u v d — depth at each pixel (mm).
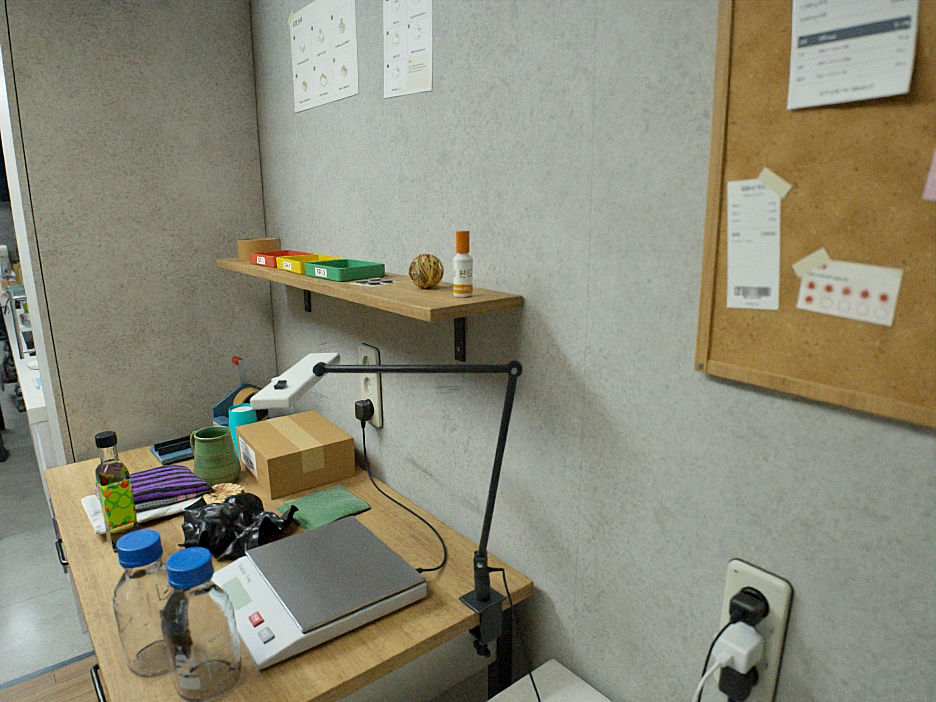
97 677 854
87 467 1384
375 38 1103
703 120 650
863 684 606
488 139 916
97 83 1335
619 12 707
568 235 825
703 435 713
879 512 573
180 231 1508
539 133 835
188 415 1602
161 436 1568
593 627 907
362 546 1001
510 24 843
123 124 1384
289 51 1378
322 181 1349
